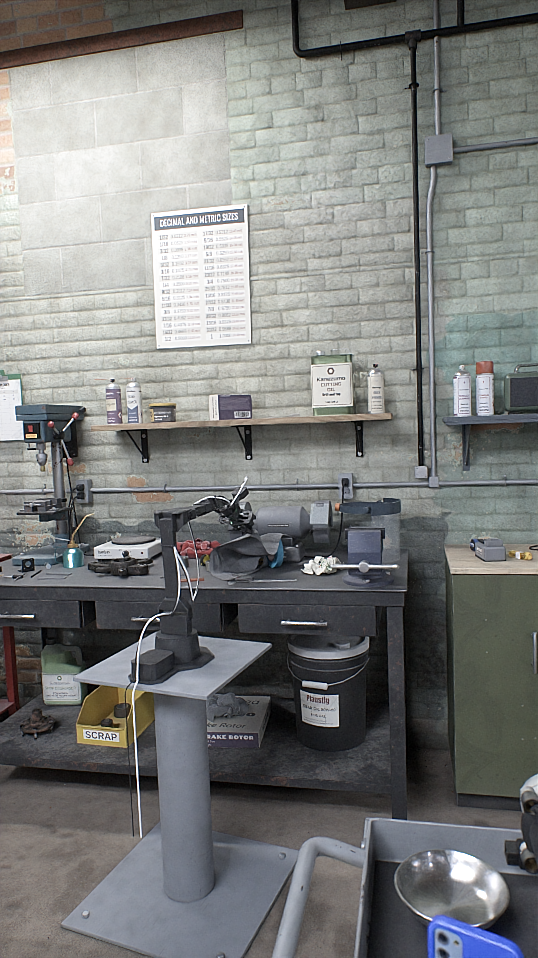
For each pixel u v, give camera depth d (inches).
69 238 117.33
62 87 115.03
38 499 112.27
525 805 31.29
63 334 119.28
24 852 88.95
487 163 102.06
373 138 105.15
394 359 107.70
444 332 105.82
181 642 75.69
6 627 118.37
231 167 110.42
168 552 76.13
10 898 80.20
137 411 111.21
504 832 35.06
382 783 86.49
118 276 116.11
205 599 88.49
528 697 89.87
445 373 106.21
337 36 104.84
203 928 73.51
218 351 113.62
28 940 73.41
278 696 117.38
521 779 91.09
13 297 120.81
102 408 118.98
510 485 105.79
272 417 109.49
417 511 109.24
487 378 99.66
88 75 113.87
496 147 101.01
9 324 121.28
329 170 107.08
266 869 82.89
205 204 111.77
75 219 116.77
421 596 110.36
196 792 77.01
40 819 96.44
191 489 116.01
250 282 111.37
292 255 109.50
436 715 111.68
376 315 107.66
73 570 102.23
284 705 111.79
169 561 76.29
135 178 113.89
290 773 89.87
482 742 91.72
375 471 110.06
